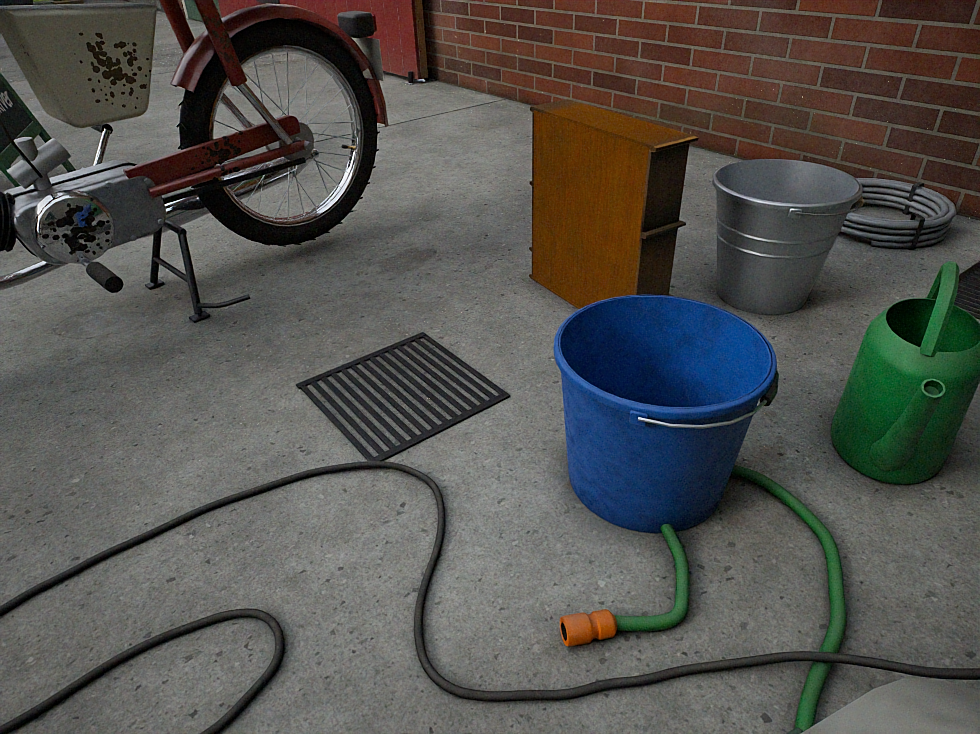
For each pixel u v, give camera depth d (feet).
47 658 2.759
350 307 5.132
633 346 3.558
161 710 2.557
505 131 9.021
